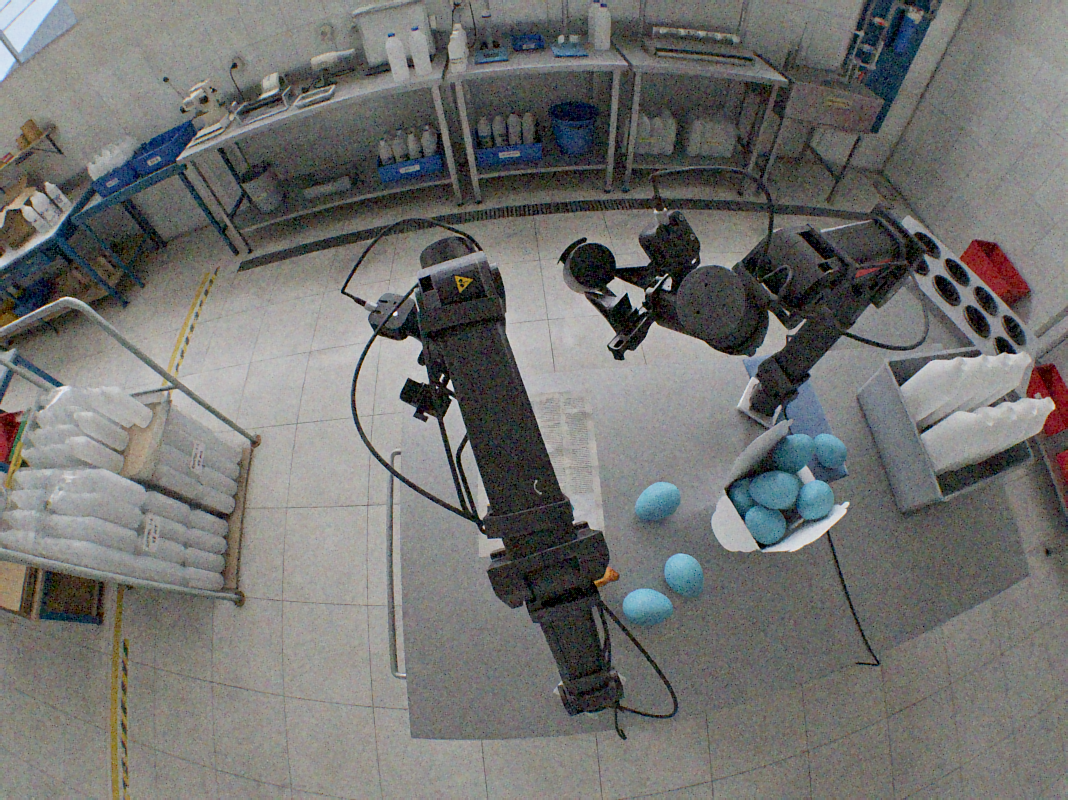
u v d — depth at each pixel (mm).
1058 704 858
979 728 930
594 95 2191
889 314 1058
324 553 1516
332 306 2087
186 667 1267
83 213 1692
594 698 452
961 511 630
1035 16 881
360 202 2509
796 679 543
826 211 2330
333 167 2279
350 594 1442
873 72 1846
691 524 685
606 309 472
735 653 579
